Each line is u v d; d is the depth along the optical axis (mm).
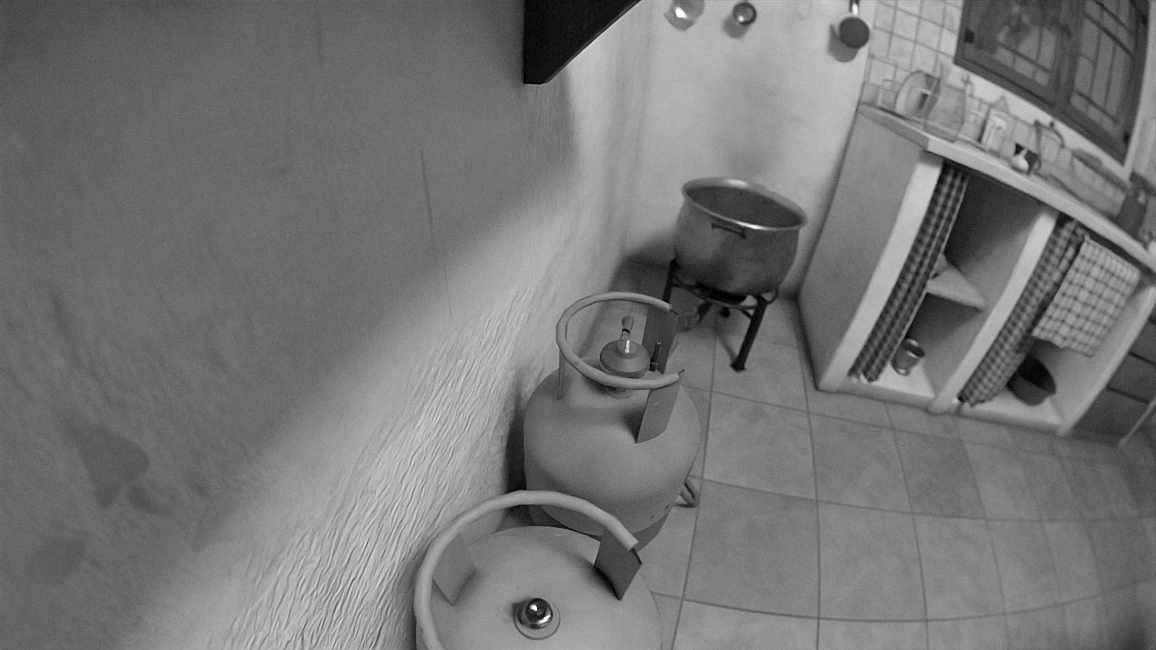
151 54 111
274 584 246
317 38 206
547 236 762
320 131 237
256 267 216
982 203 993
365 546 376
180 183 153
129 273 134
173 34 118
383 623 423
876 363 1123
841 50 1140
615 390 627
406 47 288
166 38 115
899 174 897
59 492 90
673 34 1314
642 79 1376
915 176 822
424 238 393
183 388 174
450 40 338
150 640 123
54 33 58
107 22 81
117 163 115
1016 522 750
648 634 382
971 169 1057
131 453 139
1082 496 724
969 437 1058
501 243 575
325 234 268
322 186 254
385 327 362
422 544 510
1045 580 553
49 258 89
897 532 826
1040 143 937
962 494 882
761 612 712
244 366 218
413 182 353
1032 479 858
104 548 111
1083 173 872
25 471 72
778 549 836
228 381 206
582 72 727
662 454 586
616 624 367
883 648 584
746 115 1398
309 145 232
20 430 73
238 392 215
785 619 691
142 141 124
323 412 298
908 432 1105
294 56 196
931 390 1166
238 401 215
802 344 1471
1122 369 694
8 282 69
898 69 1084
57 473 91
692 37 1300
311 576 292
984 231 978
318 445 296
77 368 108
